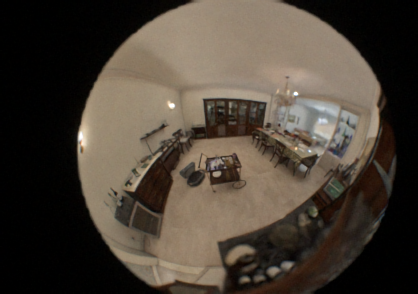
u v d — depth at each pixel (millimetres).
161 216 904
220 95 3614
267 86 2832
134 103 638
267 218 1156
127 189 440
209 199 1480
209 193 1605
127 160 646
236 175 1752
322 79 756
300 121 6035
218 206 1367
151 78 791
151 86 971
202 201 1419
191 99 3290
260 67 1328
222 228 1006
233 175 1749
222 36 353
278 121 5202
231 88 3507
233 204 1426
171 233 707
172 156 2163
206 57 881
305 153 1850
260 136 3526
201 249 630
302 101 3778
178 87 2353
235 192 1675
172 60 610
